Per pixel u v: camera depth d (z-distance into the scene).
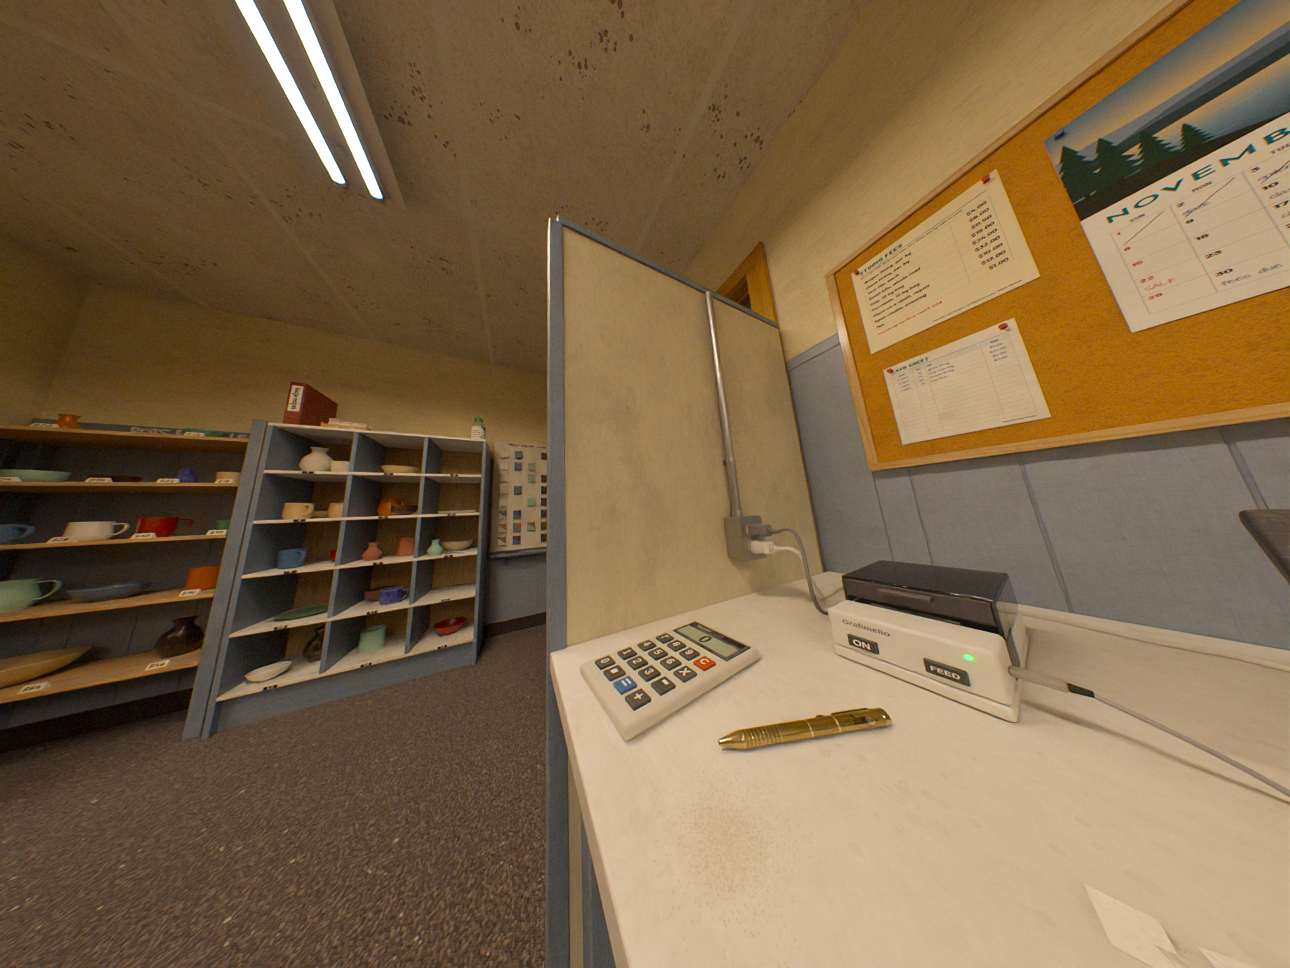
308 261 1.129
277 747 0.879
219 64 0.643
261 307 1.352
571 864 0.299
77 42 0.605
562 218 0.462
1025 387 0.396
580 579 0.364
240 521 1.078
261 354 1.394
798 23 0.624
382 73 0.667
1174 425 0.303
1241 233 0.279
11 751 0.914
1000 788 0.152
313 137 0.723
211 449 1.208
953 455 0.456
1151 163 0.320
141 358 1.209
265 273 1.173
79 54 0.621
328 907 0.504
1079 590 0.363
